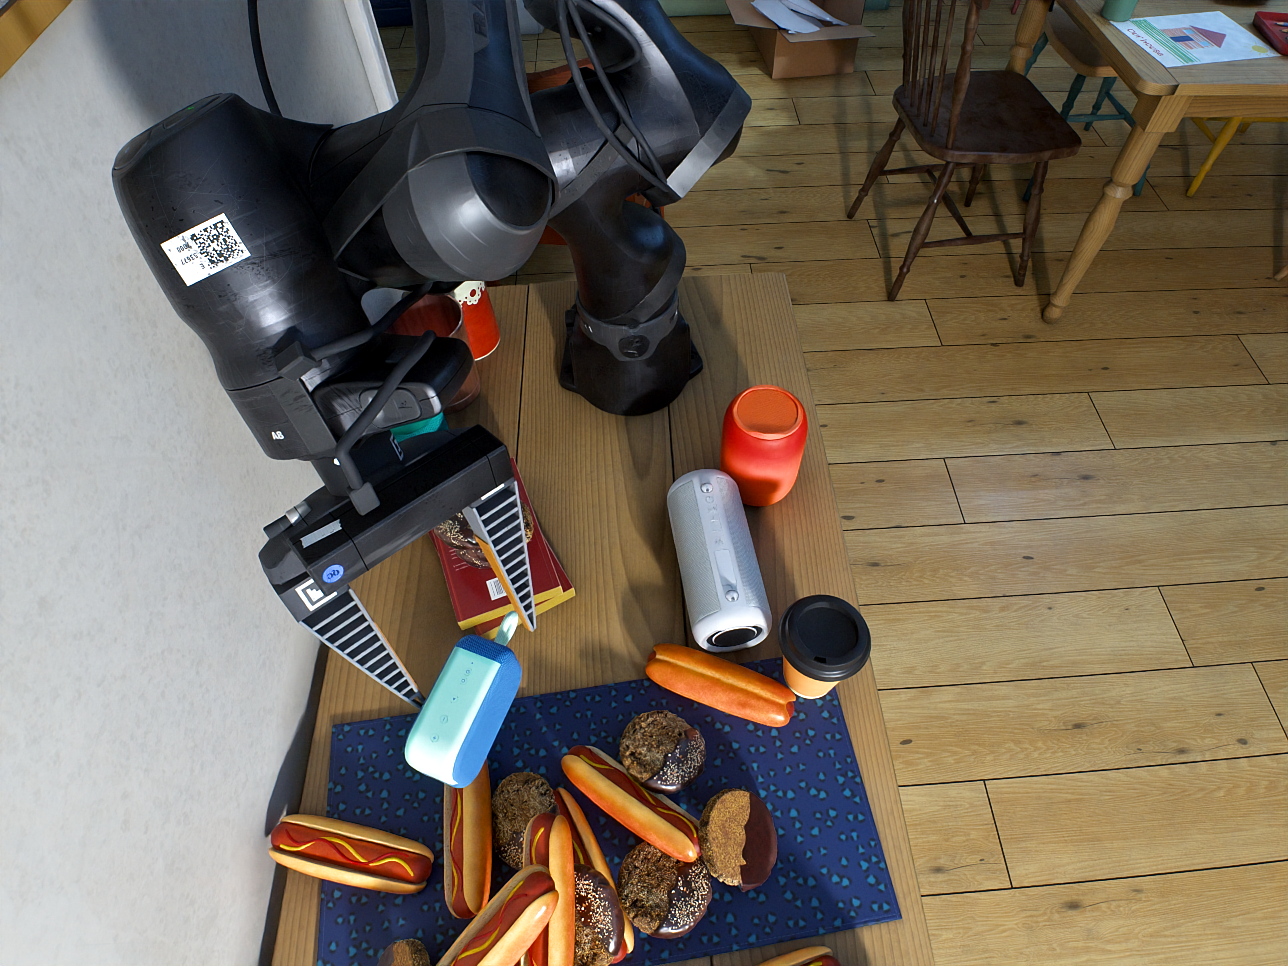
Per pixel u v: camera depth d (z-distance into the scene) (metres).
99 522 0.477
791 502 0.870
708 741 0.714
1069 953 1.255
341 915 0.634
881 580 1.673
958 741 1.468
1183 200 2.444
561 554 0.837
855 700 0.737
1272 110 1.586
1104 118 2.424
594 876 0.593
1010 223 2.381
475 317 0.958
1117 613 1.613
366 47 0.990
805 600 0.670
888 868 0.651
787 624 0.656
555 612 0.798
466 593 0.771
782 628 0.664
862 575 1.681
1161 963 1.240
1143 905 1.292
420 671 0.763
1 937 0.377
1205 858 1.331
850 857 0.653
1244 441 1.870
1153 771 1.423
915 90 1.914
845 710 0.732
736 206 2.452
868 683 0.746
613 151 0.664
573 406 0.959
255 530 0.677
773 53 2.849
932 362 2.042
